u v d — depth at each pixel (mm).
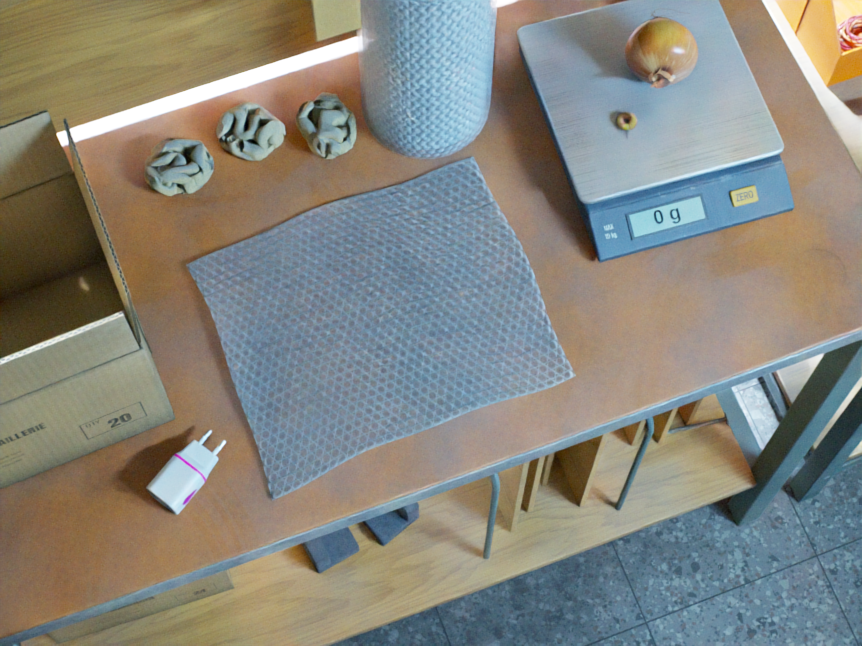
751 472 2232
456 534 2198
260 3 1598
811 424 1949
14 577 1492
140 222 1651
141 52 1598
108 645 2134
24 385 1337
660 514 2207
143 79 1643
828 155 1680
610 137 1636
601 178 1616
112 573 1494
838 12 1898
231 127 1676
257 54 1680
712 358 1583
